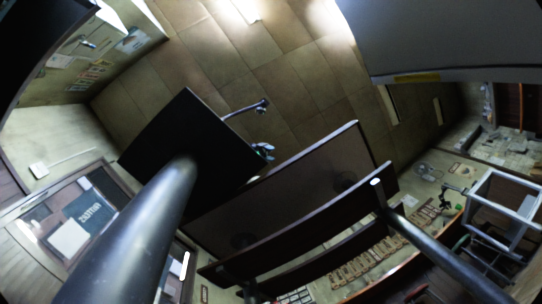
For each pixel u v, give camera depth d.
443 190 1.595
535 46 0.125
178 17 1.710
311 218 0.560
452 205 1.775
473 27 0.238
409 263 1.387
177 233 2.027
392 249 1.825
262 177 0.809
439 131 2.926
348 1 0.549
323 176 0.858
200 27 1.802
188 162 0.638
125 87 1.819
